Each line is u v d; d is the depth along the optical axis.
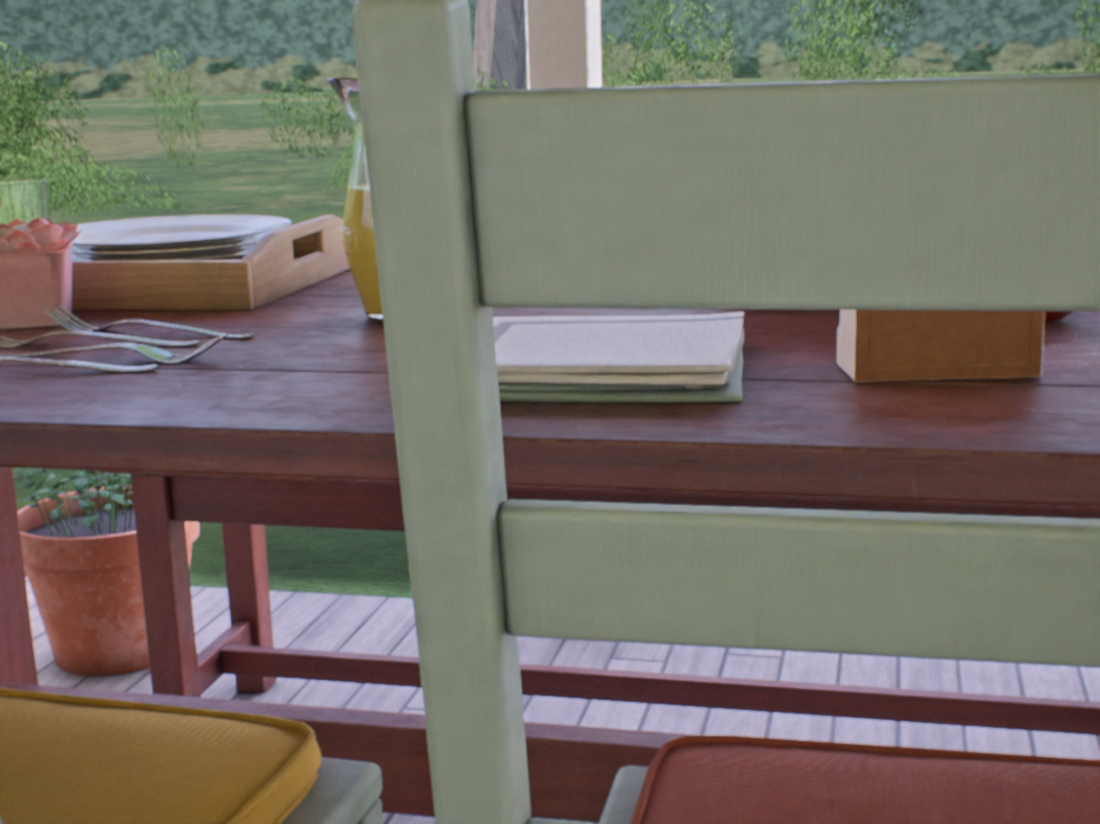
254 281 1.309
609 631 0.545
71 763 0.981
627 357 0.925
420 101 0.474
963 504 1.712
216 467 0.874
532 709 2.203
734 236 0.480
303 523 1.936
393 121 0.478
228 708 1.407
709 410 0.877
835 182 0.467
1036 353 0.933
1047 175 0.453
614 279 0.494
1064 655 0.510
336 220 1.517
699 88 0.467
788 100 0.460
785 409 0.873
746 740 0.999
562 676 2.039
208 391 0.973
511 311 1.258
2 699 1.099
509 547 0.540
